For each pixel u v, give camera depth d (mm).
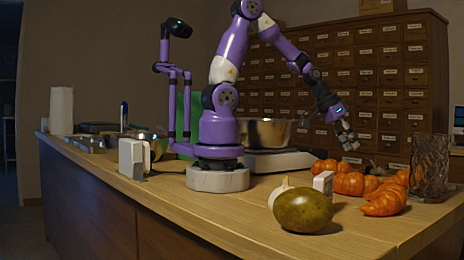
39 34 3339
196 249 695
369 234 526
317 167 1022
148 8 4076
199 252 687
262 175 1045
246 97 3438
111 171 1015
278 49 930
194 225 643
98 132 2280
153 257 858
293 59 935
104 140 1171
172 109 987
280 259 470
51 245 2411
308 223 519
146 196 805
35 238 2494
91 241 1326
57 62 3485
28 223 2810
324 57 2701
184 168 1127
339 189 794
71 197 1573
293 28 2918
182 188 847
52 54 3445
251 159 1036
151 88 4166
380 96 2318
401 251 480
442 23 2133
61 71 3519
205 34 4567
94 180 1240
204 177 811
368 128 2399
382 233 526
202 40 4546
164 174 1013
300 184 922
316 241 507
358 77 2459
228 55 842
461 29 2111
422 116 2064
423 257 621
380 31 2296
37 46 3337
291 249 478
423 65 2050
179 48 4357
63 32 3497
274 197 632
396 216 613
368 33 2376
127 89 3988
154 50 4160
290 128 1073
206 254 667
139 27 4027
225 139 830
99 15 3726
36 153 3392
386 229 544
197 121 1268
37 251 2256
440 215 596
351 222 593
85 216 1375
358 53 2452
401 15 2151
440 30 2102
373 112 2364
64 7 3476
